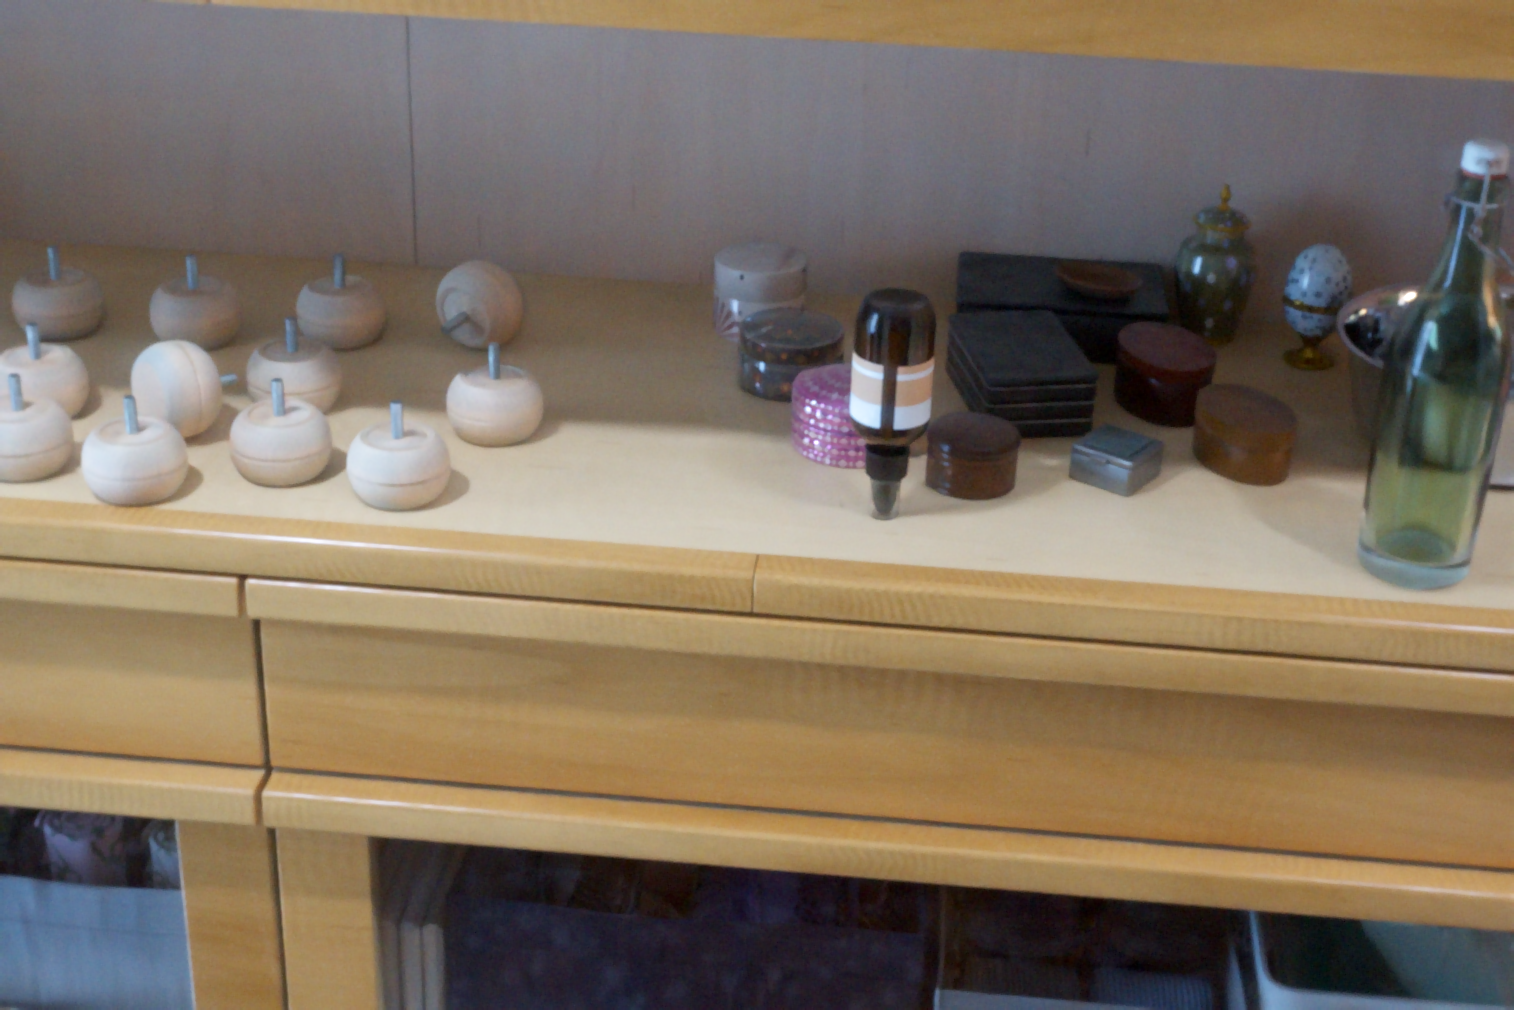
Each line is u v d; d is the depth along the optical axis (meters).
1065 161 1.681
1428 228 1.678
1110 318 1.618
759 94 1.680
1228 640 1.323
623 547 1.357
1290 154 1.663
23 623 1.423
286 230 1.763
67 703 1.446
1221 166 1.671
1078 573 1.348
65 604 1.413
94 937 1.565
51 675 1.438
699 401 1.553
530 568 1.346
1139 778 1.397
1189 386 1.527
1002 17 1.196
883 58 1.659
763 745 1.411
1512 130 1.639
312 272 1.744
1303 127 1.653
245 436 1.399
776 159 1.701
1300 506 1.439
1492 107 1.633
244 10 1.688
